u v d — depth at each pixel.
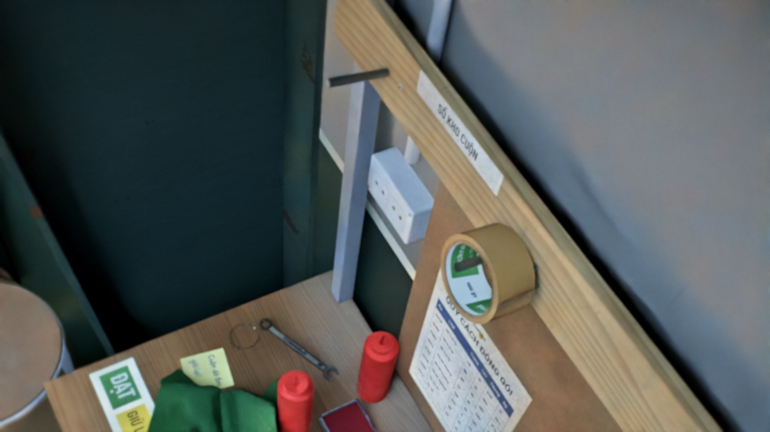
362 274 1.461
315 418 1.353
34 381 1.637
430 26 0.881
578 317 0.751
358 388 1.369
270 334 1.425
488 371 1.012
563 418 0.888
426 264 1.056
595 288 0.716
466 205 0.860
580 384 0.828
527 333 0.886
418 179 1.103
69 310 2.429
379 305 1.443
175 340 1.396
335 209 1.456
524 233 0.778
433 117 0.851
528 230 0.770
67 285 2.472
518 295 0.770
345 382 1.394
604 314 0.712
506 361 0.958
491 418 1.059
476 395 1.074
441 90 0.821
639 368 0.697
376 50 0.908
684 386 0.675
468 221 0.908
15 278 2.462
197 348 1.393
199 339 1.403
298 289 1.480
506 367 0.963
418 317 1.152
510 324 0.913
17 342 1.676
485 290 0.849
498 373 0.988
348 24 0.947
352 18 0.931
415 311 1.153
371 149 1.137
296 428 1.277
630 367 0.708
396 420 1.369
